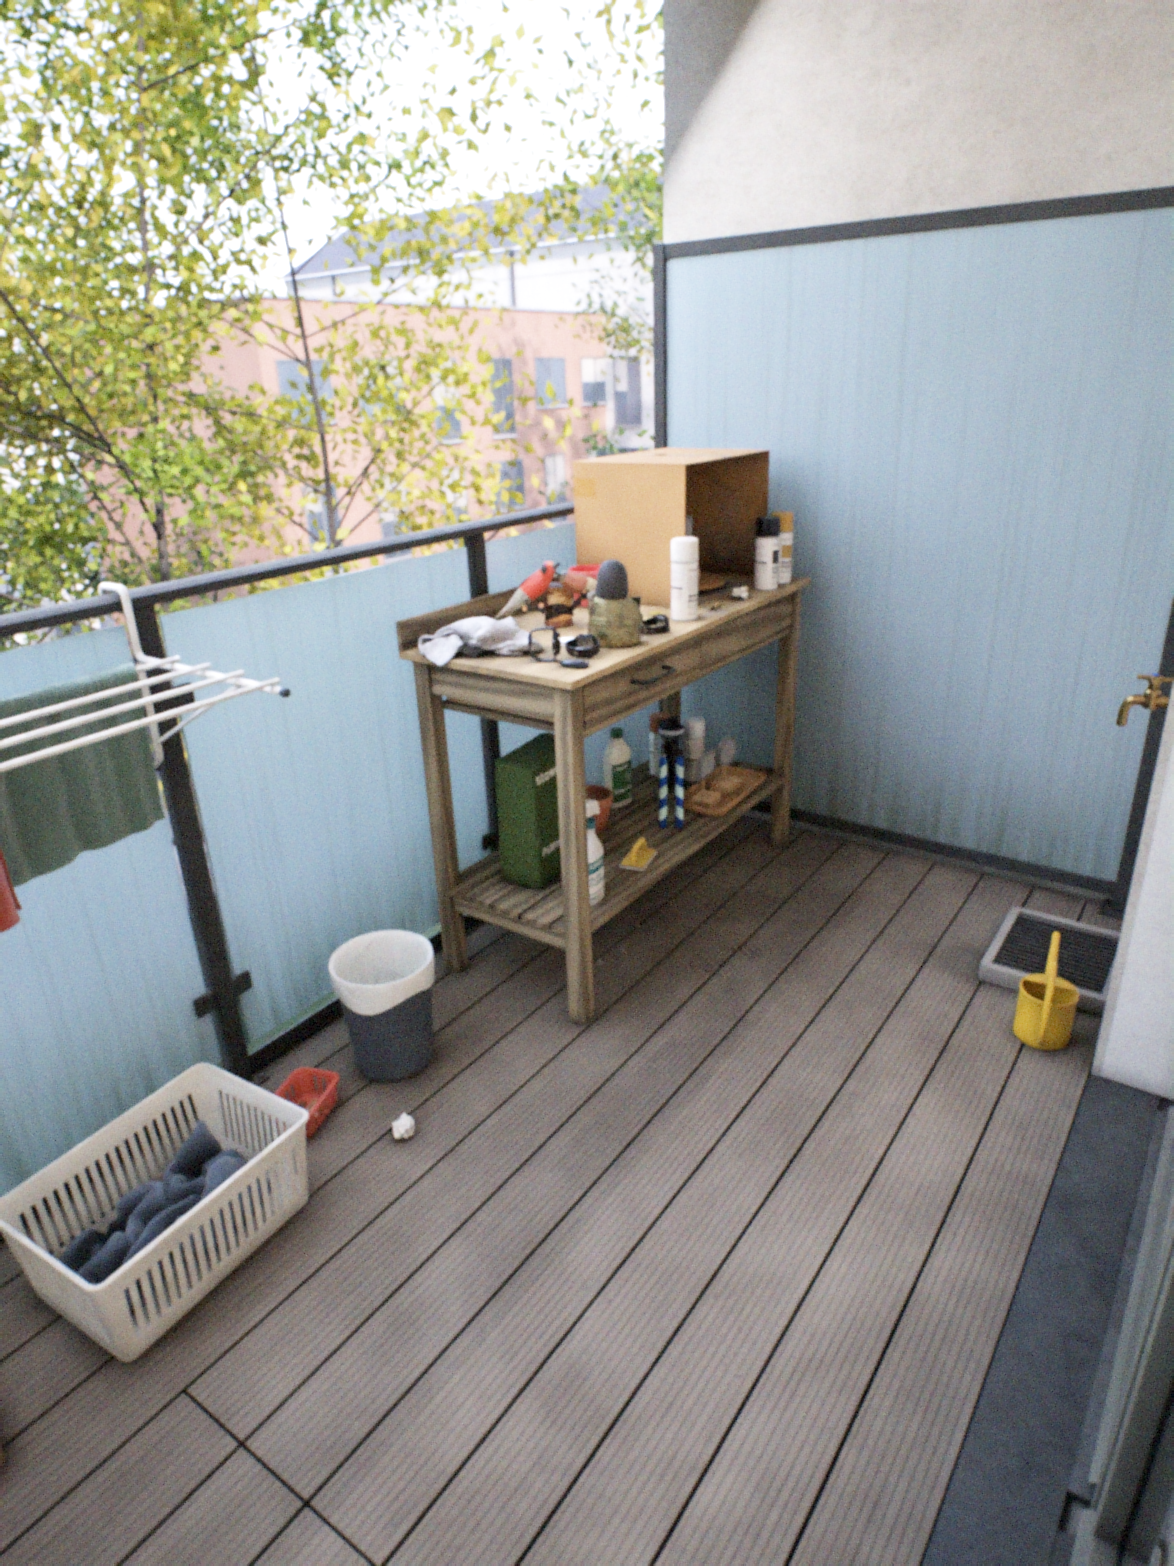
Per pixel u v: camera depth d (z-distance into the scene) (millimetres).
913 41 2381
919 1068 2107
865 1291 1599
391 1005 2020
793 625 2829
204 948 1978
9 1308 1615
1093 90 2209
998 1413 1401
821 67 2518
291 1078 2050
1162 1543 778
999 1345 1500
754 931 2649
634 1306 1588
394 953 2200
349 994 2011
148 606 1719
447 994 2422
